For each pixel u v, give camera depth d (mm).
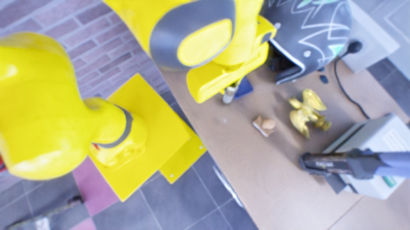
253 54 324
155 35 148
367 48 472
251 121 502
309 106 463
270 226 422
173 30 144
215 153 476
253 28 224
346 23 321
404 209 428
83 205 1275
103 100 355
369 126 413
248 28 215
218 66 321
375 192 339
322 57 358
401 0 1343
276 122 501
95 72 858
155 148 545
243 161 470
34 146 175
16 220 1231
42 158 178
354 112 510
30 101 187
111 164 520
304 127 478
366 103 519
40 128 182
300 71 402
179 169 1352
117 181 515
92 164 1367
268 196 444
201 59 189
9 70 183
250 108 513
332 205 435
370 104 518
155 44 154
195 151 1392
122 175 521
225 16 155
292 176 458
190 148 1399
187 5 140
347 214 428
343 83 539
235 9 164
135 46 872
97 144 423
